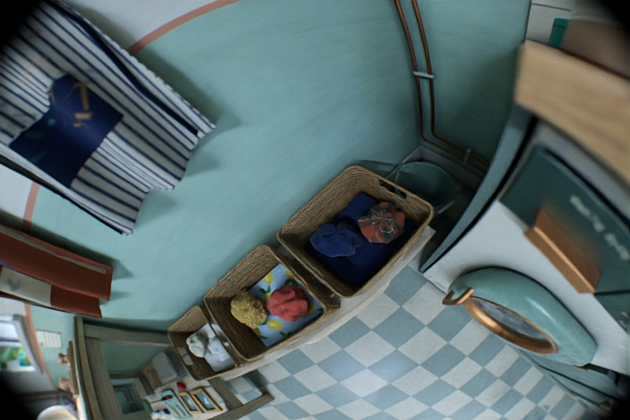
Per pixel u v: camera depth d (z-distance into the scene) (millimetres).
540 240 91
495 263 231
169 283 478
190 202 400
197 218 439
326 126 512
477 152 648
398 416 362
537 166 77
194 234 459
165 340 517
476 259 283
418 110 730
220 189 438
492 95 353
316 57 330
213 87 262
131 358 458
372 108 564
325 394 559
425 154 962
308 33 261
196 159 348
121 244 297
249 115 360
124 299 350
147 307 444
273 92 351
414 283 757
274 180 531
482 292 243
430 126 768
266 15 176
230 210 497
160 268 427
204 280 586
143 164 202
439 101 589
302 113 438
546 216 90
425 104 666
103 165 174
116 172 207
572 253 59
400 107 643
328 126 516
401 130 751
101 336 217
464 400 291
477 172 741
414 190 935
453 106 554
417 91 604
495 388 253
